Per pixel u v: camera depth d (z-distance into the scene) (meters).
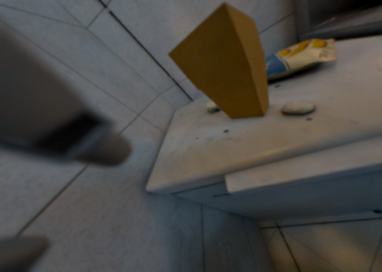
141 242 0.209
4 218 0.126
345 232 0.545
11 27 0.236
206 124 0.326
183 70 0.200
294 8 0.398
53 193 0.162
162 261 0.219
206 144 0.256
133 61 0.518
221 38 0.137
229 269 0.336
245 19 0.137
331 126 0.152
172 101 0.666
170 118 0.571
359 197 0.343
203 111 0.410
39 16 0.303
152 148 0.361
